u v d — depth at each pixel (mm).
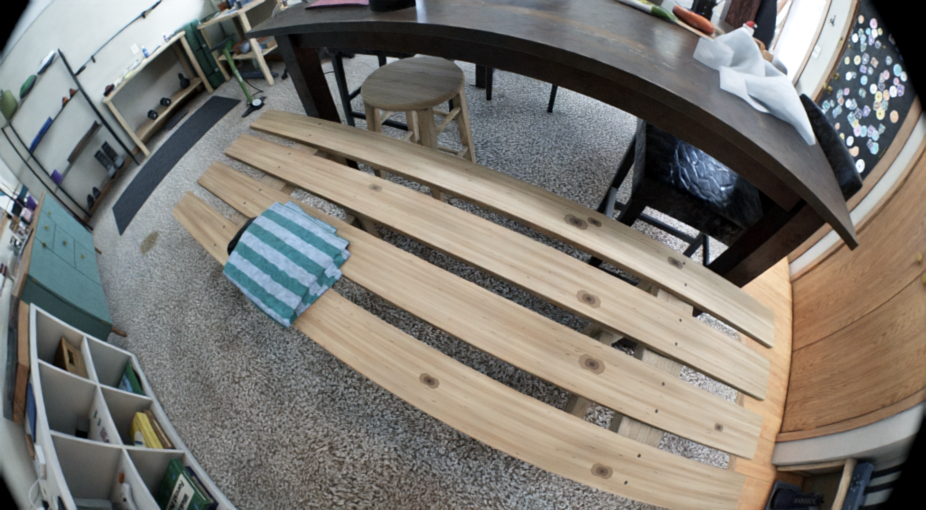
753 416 326
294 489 812
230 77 2407
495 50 420
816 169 225
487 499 801
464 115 974
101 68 1076
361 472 855
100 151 1466
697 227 588
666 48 346
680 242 1194
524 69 427
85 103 1095
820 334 667
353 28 417
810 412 546
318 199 1395
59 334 520
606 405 384
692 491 293
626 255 494
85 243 1109
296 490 811
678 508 284
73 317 667
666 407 369
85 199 1542
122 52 1216
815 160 237
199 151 1759
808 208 249
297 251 475
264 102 1948
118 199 1688
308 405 964
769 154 229
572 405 731
